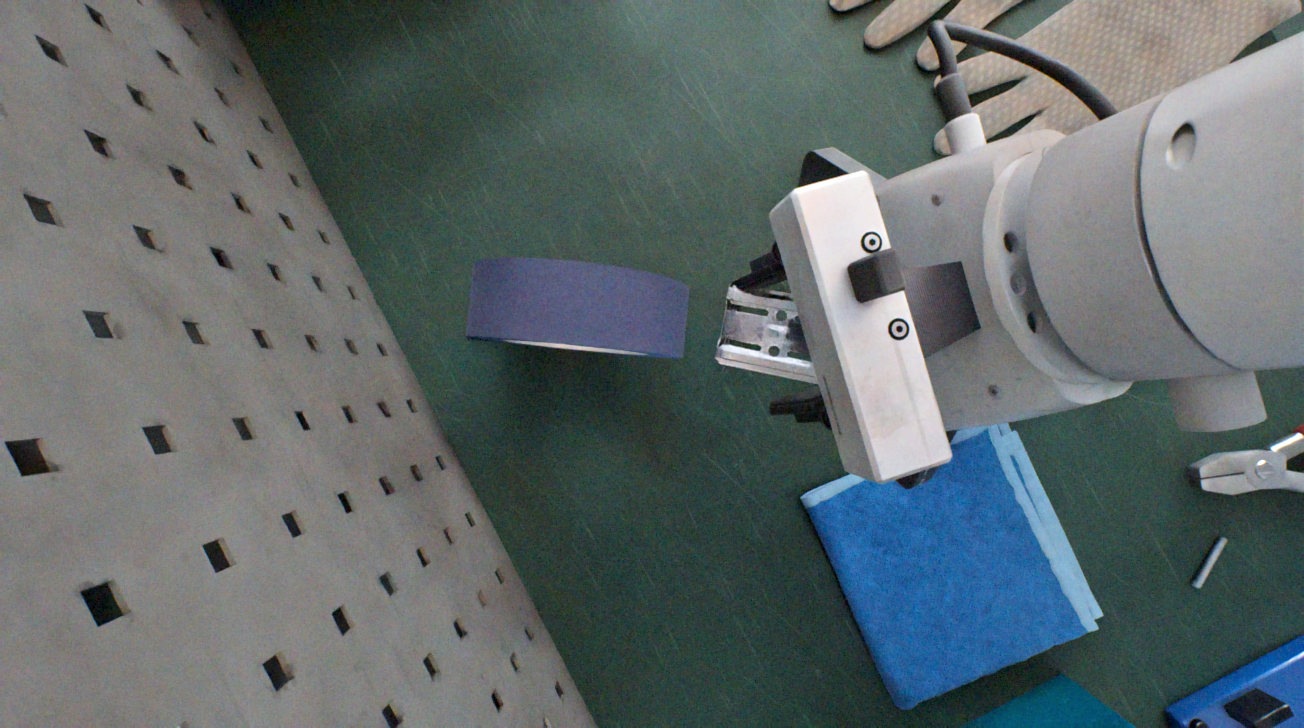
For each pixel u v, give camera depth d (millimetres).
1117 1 403
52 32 230
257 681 175
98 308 187
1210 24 405
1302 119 121
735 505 403
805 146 407
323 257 360
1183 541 403
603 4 409
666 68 408
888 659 392
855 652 402
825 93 408
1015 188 186
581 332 288
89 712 131
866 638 395
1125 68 404
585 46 409
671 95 408
